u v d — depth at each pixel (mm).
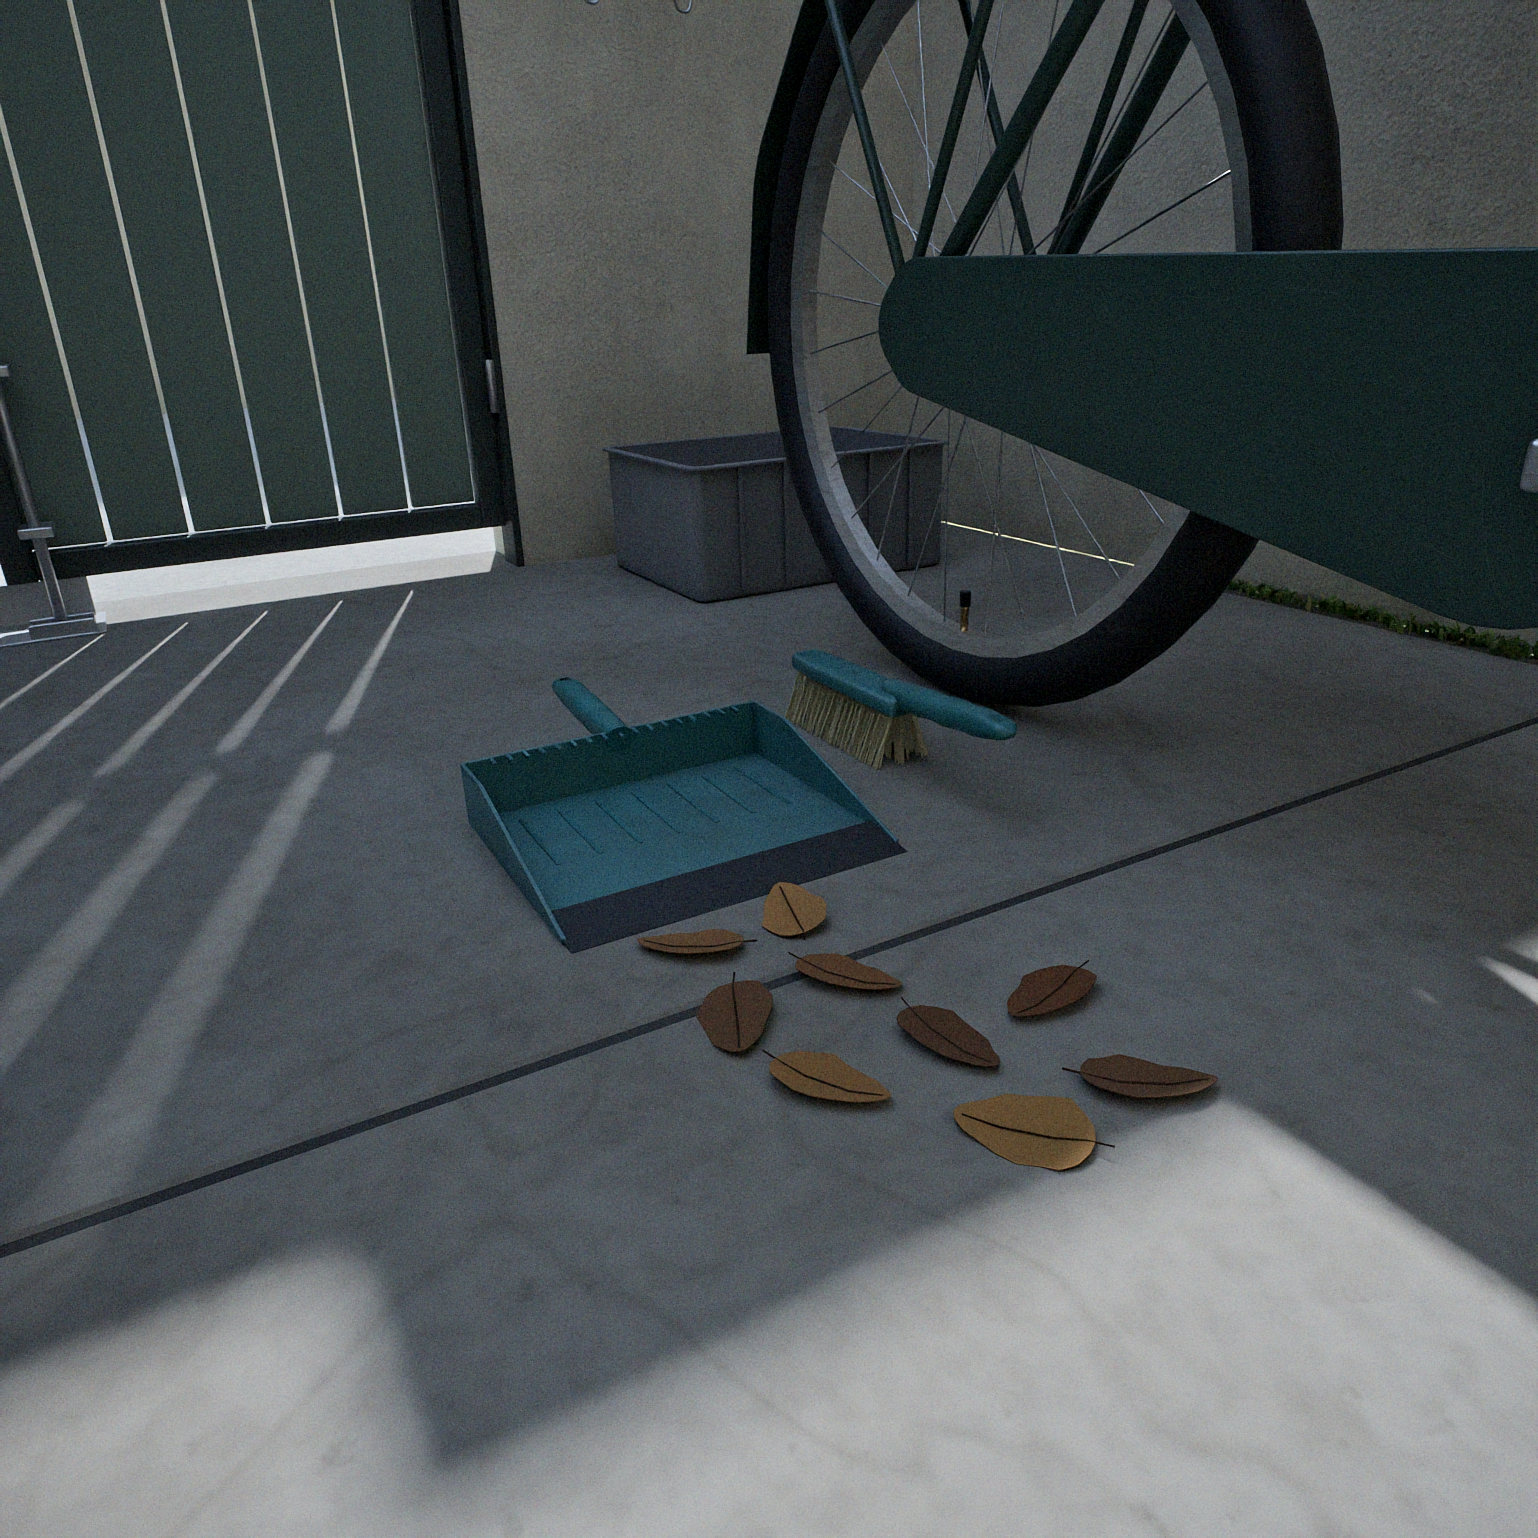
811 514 1187
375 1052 574
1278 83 645
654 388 1675
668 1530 345
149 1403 391
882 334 930
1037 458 1667
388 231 1456
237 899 731
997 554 1637
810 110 1041
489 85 1438
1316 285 595
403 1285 435
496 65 1435
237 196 1364
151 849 805
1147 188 1397
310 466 1500
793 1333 409
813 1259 440
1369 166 1156
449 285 1515
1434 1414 372
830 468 1175
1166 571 789
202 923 703
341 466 1519
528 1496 356
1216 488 677
